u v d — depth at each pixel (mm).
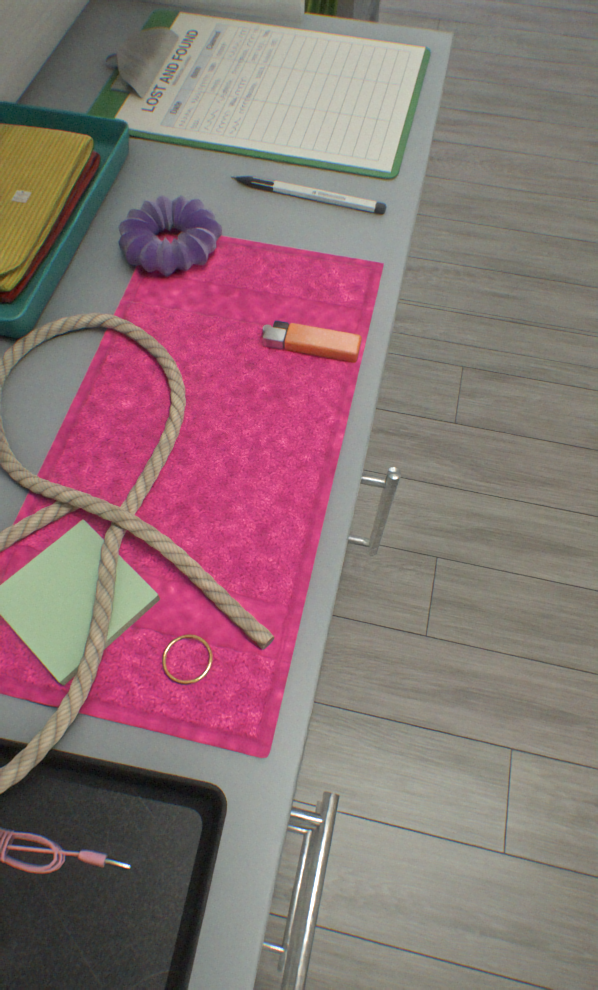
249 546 436
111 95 672
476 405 1601
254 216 593
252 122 650
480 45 2335
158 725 383
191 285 547
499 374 1646
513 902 1116
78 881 346
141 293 542
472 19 2415
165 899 342
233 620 405
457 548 1422
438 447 1543
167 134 640
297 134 642
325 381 501
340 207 599
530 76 2249
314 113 658
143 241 536
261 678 396
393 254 571
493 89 2212
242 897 346
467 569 1400
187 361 509
